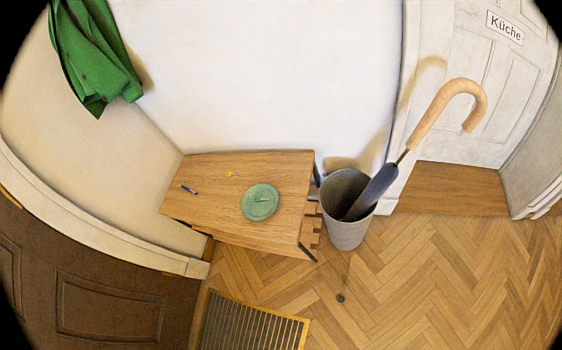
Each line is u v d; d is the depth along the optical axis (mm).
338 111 470
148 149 644
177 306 770
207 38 324
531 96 272
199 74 425
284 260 948
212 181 674
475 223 723
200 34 313
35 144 151
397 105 382
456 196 834
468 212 765
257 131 611
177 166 815
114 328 383
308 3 237
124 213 546
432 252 752
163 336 626
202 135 684
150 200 674
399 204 926
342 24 264
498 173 775
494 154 708
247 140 665
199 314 879
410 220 870
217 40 330
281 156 645
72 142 306
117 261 491
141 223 626
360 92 400
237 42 335
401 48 269
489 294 499
